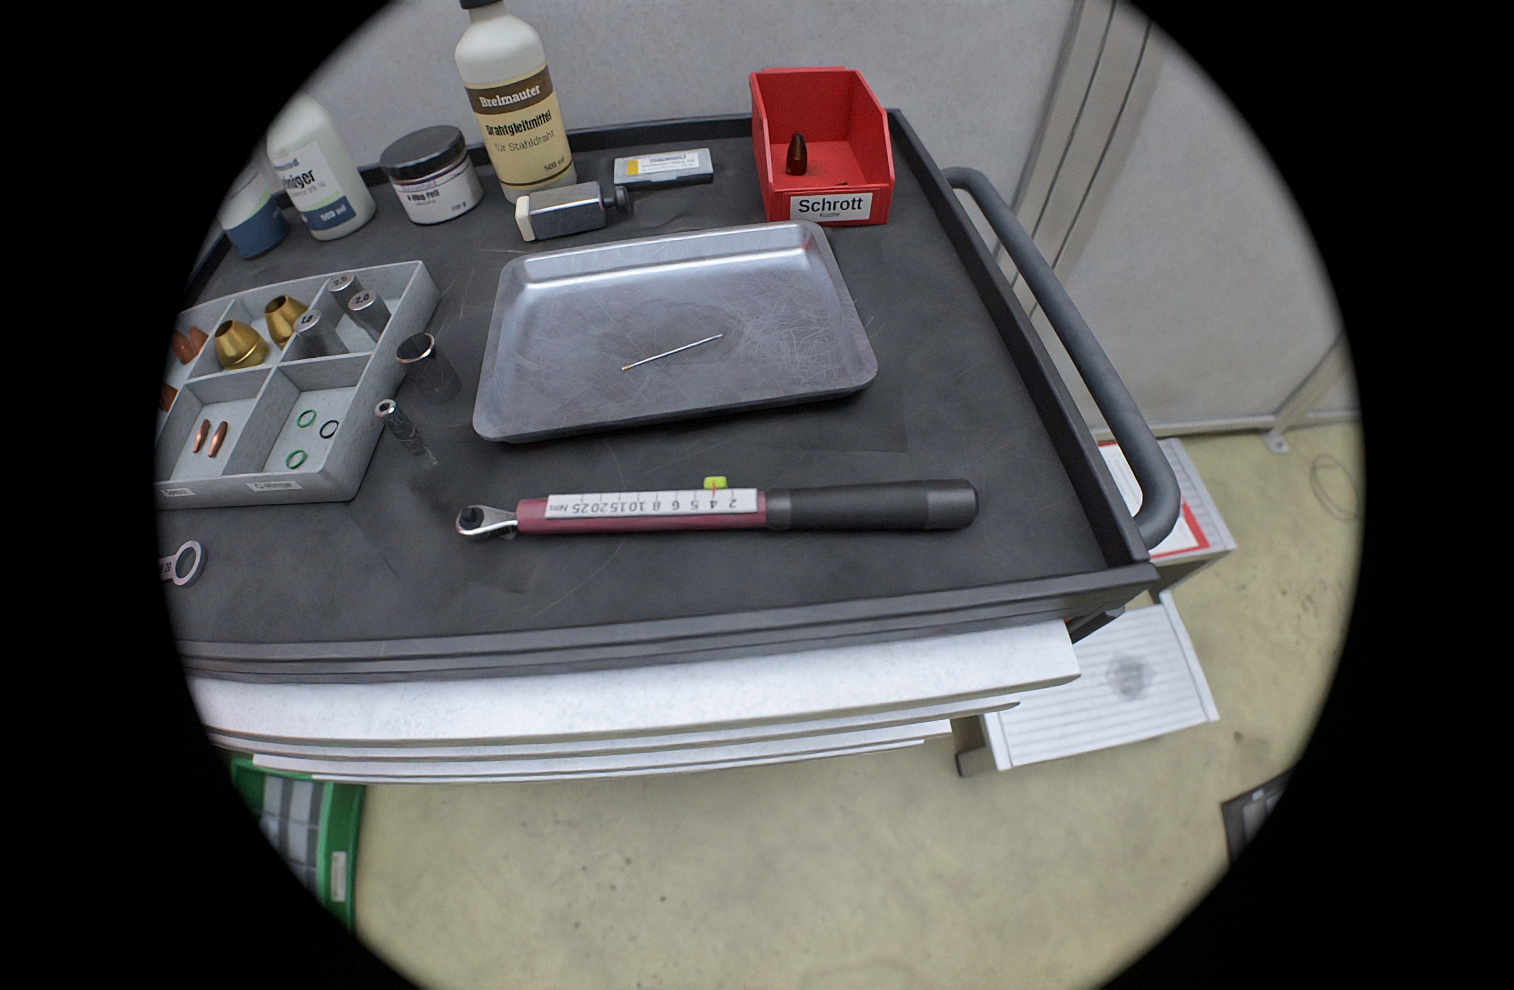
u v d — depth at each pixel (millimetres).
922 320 384
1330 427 1427
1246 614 1125
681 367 357
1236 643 1090
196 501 298
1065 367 1096
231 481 282
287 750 329
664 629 243
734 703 273
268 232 463
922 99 628
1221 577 1179
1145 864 869
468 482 315
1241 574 1180
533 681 280
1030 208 752
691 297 396
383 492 312
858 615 245
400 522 301
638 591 276
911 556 284
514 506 305
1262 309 975
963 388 348
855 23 549
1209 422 1310
